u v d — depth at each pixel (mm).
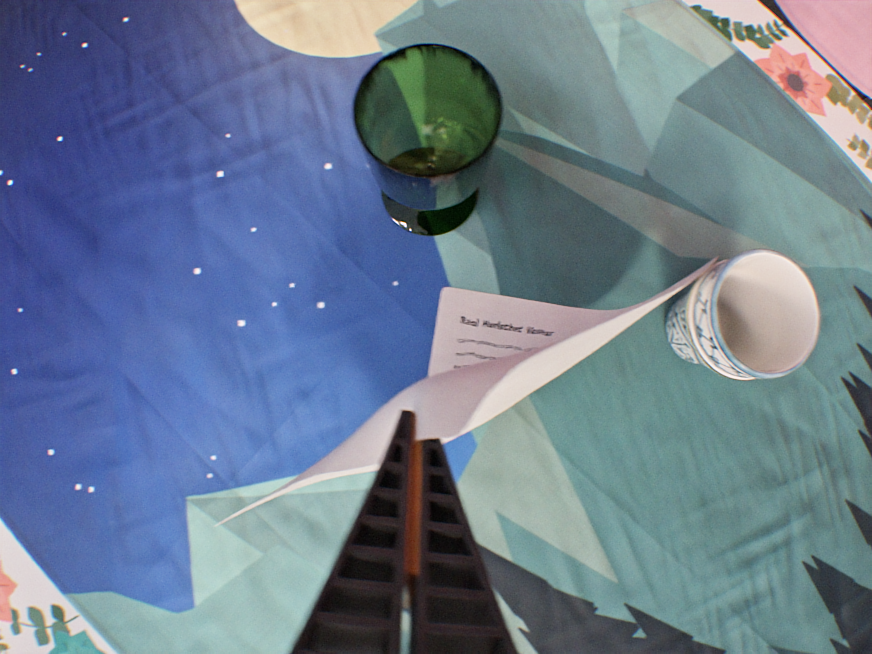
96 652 419
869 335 439
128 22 468
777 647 416
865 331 440
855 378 436
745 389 436
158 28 467
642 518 428
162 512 430
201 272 446
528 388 363
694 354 384
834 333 440
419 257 446
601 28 464
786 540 425
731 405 435
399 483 176
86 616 421
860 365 437
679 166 452
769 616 419
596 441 434
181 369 440
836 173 452
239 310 444
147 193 453
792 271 339
